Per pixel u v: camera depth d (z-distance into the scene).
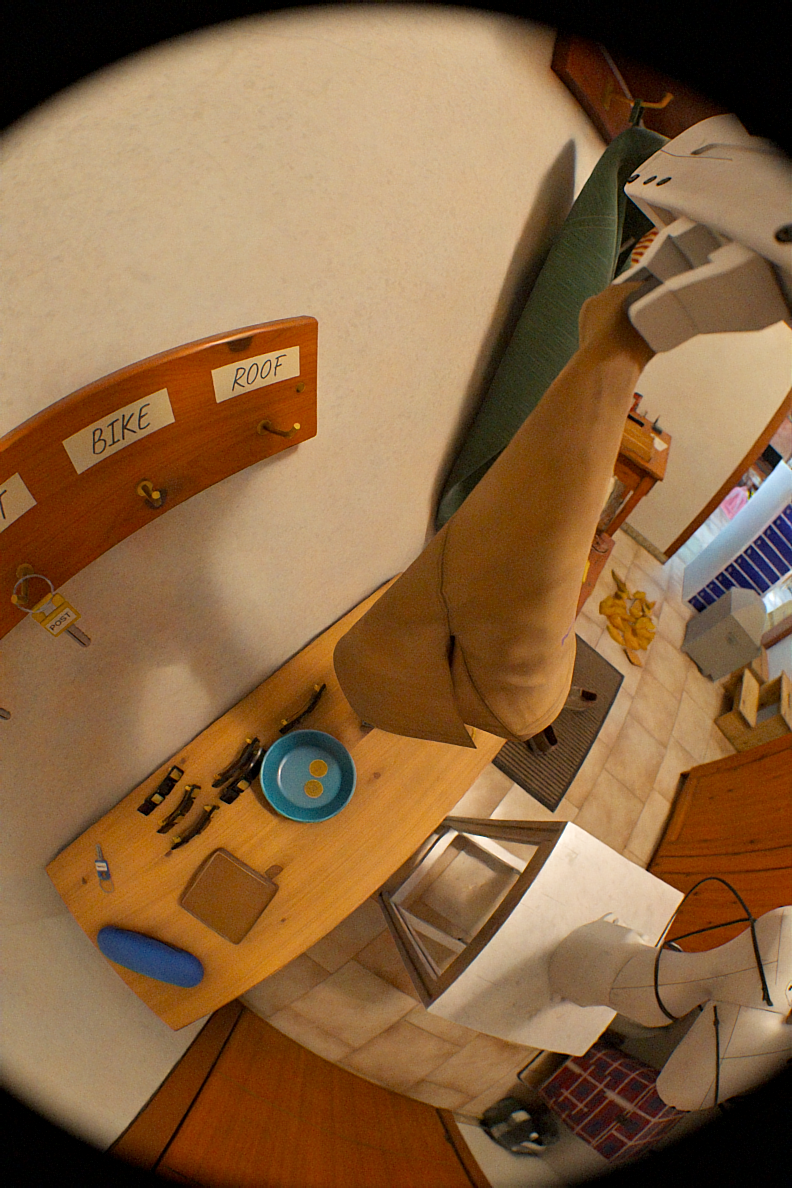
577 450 0.103
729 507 2.752
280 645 0.486
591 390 0.086
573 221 0.167
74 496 0.132
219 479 0.209
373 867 0.362
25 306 0.053
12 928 0.214
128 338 0.109
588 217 0.153
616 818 1.083
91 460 0.128
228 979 0.241
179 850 0.334
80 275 0.063
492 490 0.127
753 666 1.349
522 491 0.122
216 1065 0.247
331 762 0.428
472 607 0.184
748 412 0.969
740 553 1.311
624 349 0.074
